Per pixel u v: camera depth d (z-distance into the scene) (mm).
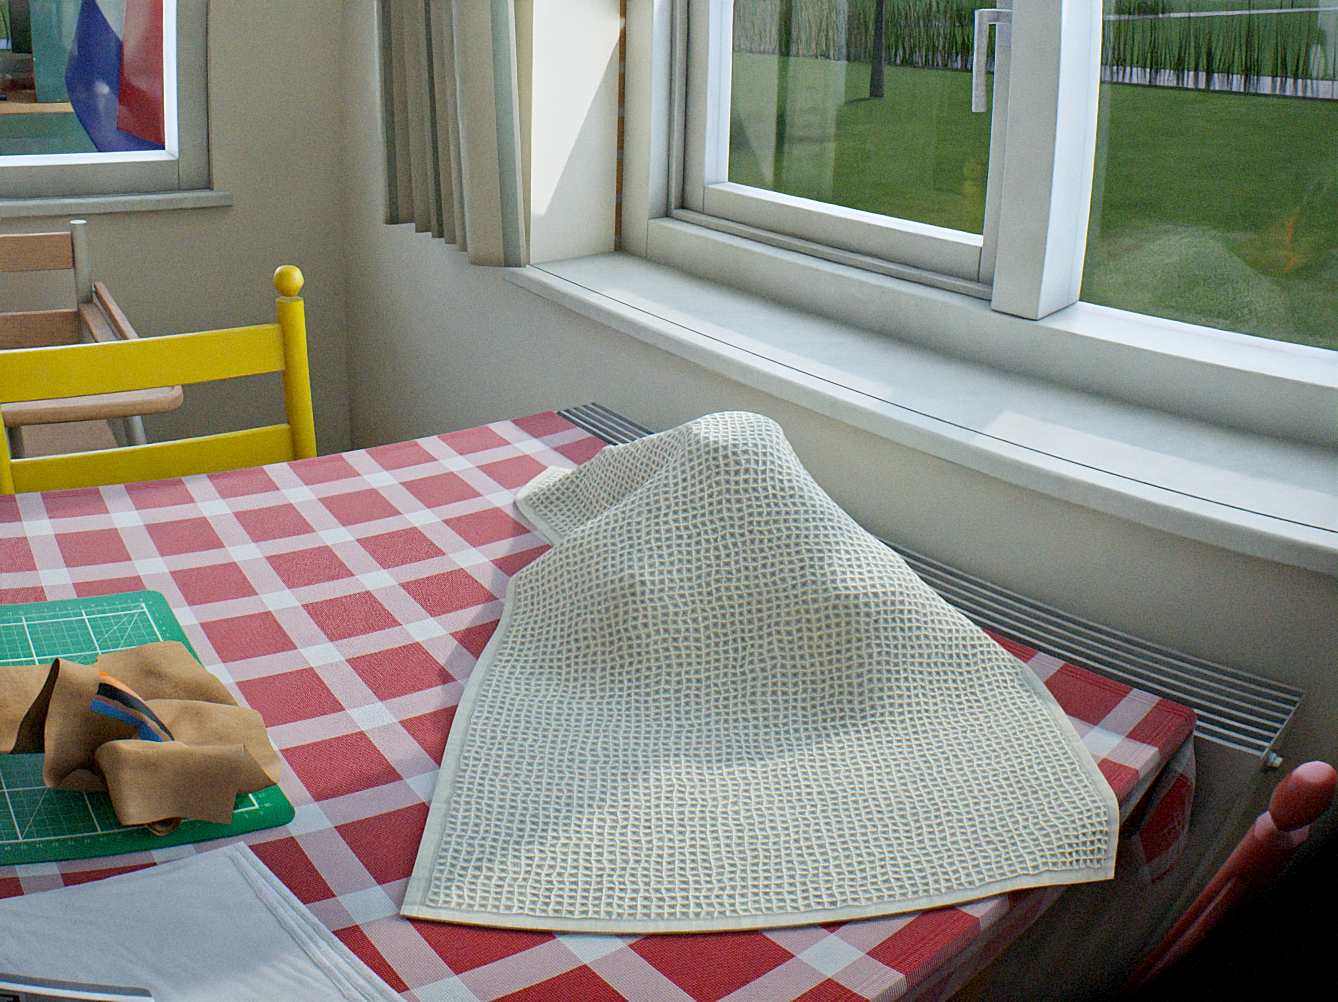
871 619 596
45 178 1695
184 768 431
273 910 374
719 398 1106
